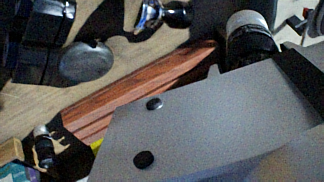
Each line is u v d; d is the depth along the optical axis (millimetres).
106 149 85
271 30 425
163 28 424
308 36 507
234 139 66
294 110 65
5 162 418
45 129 458
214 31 485
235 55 153
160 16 333
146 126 89
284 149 51
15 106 396
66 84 417
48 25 222
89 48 354
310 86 64
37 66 248
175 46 469
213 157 63
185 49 468
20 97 388
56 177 538
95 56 363
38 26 217
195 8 421
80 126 452
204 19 450
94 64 372
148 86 454
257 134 64
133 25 319
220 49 504
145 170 69
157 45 447
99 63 375
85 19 346
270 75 85
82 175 560
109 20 366
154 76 450
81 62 359
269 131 63
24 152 454
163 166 68
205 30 472
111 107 451
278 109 68
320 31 486
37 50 242
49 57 253
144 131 86
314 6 430
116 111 107
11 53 251
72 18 230
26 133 457
